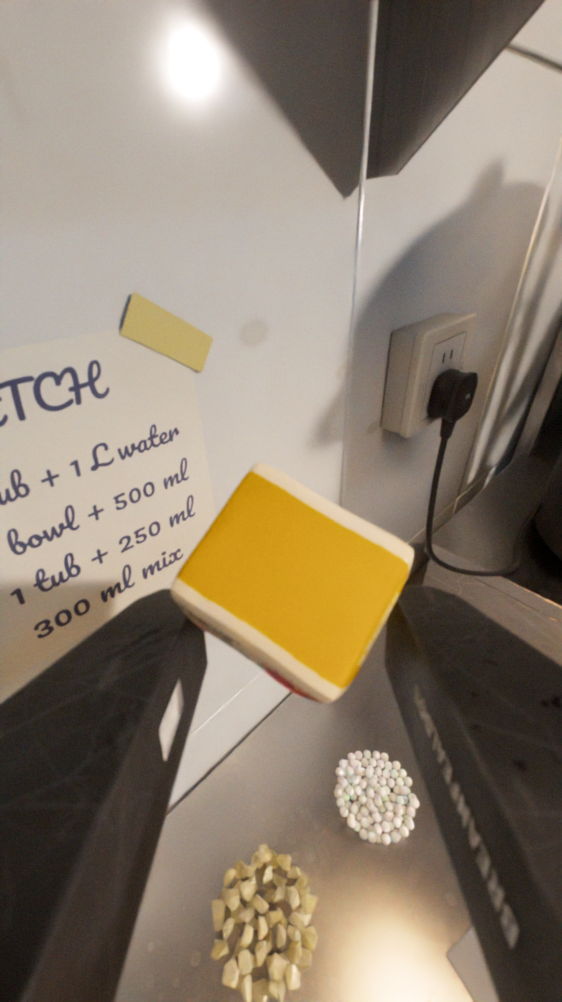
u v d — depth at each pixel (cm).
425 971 28.0
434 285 30.8
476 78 16.2
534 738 5.4
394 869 32.5
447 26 16.1
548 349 59.1
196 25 13.6
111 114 13.1
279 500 7.7
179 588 7.3
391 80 18.3
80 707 6.3
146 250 15.6
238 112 15.7
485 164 28.7
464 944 28.8
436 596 8.9
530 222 37.6
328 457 30.7
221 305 18.8
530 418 64.8
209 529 7.7
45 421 15.6
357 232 23.1
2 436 14.8
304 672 6.8
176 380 18.7
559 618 38.4
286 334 22.4
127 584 22.0
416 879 31.9
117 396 17.1
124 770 5.3
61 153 12.7
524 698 6.1
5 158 11.8
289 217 19.3
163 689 7.0
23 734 5.9
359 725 42.0
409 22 16.9
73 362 15.3
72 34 11.7
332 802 36.6
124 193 14.3
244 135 16.3
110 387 16.7
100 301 15.2
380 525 43.6
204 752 37.8
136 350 16.8
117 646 7.8
